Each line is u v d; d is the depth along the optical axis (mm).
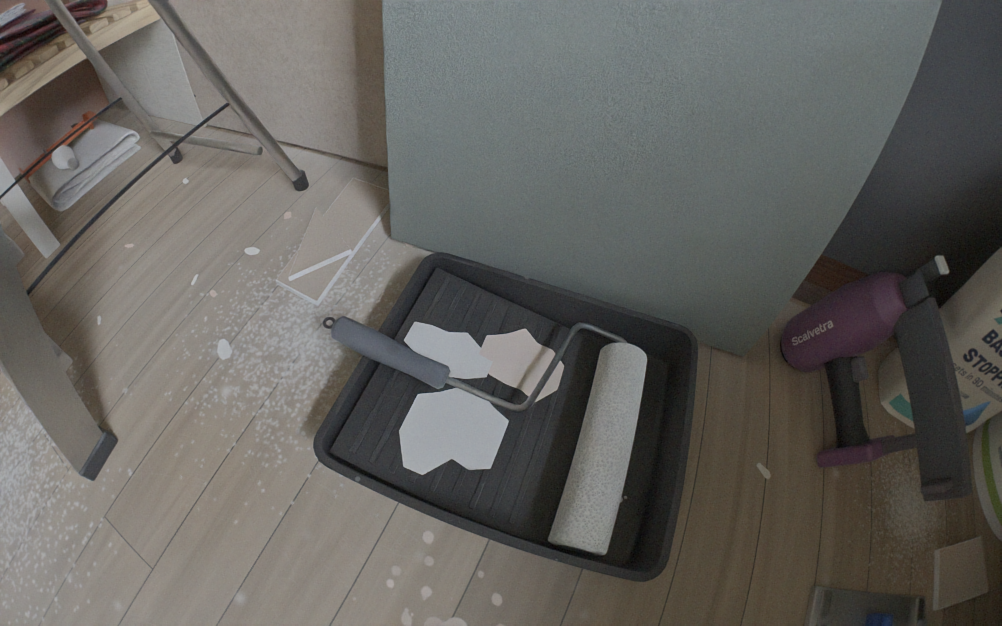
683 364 434
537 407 442
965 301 284
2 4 563
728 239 388
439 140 473
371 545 350
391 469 370
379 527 363
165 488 365
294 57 639
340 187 720
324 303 551
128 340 495
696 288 444
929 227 407
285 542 344
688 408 380
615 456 356
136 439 399
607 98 363
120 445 390
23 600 219
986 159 286
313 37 594
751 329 441
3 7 570
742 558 314
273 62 665
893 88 220
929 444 219
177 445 403
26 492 316
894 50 200
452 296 508
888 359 425
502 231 519
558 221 474
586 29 330
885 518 297
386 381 427
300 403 453
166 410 431
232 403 447
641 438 420
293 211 678
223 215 675
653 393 457
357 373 413
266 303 549
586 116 384
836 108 259
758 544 321
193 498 363
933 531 257
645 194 406
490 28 366
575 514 324
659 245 433
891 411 391
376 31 546
